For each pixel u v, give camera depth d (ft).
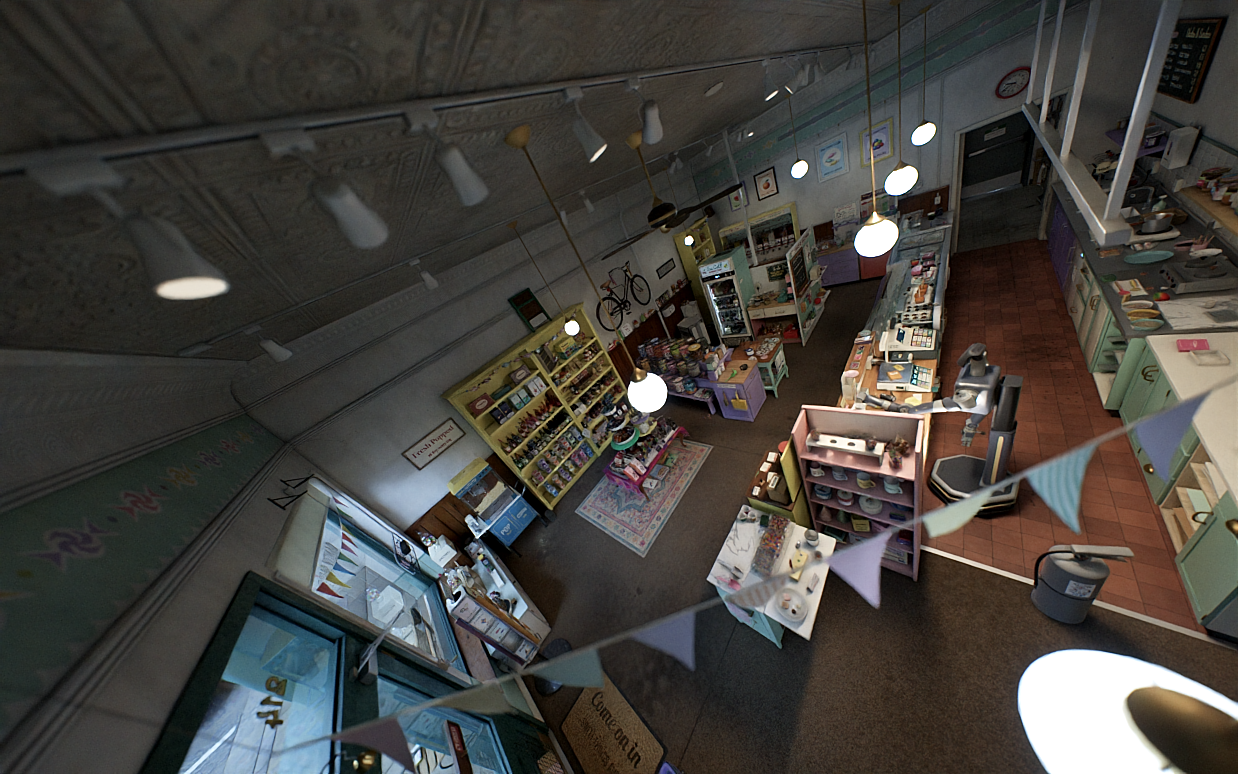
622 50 3.574
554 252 17.379
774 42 6.396
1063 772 1.449
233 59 1.627
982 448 9.818
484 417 15.078
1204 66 9.652
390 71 2.203
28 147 1.527
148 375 5.379
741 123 18.457
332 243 4.452
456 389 13.207
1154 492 7.019
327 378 11.292
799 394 15.433
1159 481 6.885
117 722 2.653
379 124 2.652
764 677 7.808
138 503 4.455
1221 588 5.221
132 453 5.015
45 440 3.873
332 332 10.919
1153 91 3.446
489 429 14.875
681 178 24.695
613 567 12.226
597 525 14.340
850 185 20.175
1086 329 10.297
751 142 21.951
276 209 3.025
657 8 3.154
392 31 1.932
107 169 1.679
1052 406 9.901
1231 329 6.930
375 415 12.297
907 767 5.935
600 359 18.956
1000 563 7.586
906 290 11.503
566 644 10.569
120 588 3.450
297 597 5.328
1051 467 2.034
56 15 1.183
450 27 2.119
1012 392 6.712
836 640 7.771
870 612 7.909
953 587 7.612
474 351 14.730
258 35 1.584
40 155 1.553
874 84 17.003
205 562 4.548
